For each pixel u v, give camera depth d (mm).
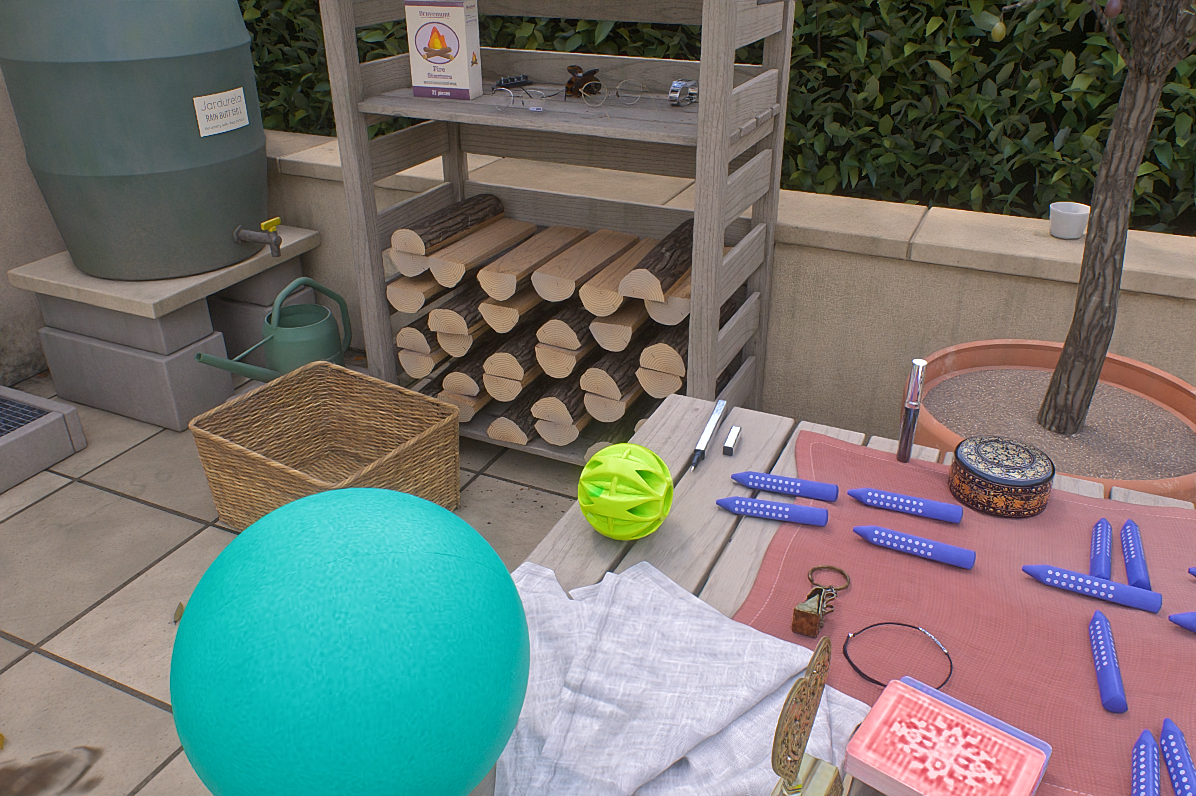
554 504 2044
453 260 1966
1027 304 1884
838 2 2315
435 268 1986
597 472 703
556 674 595
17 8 1952
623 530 706
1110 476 1418
